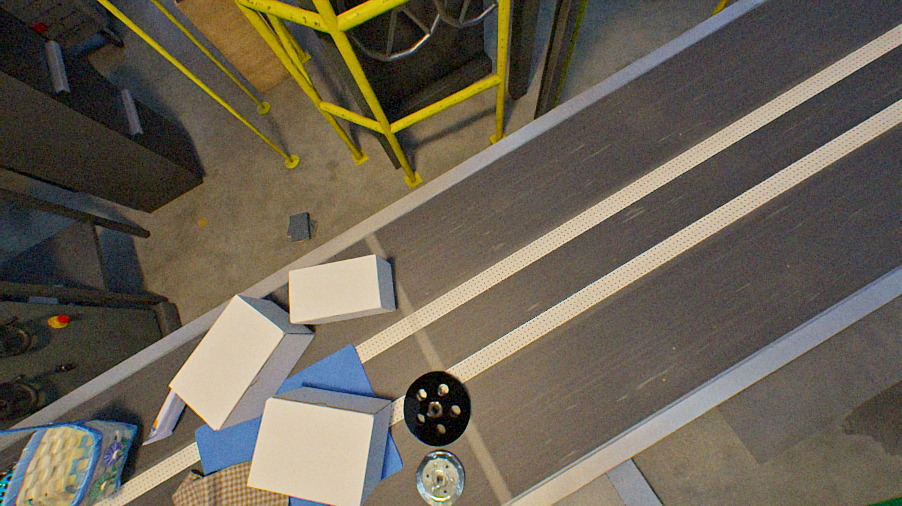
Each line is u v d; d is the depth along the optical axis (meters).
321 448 0.561
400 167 1.895
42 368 1.219
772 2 0.790
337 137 2.019
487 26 2.080
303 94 2.144
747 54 0.764
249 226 1.942
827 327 0.606
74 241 1.689
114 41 2.415
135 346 1.573
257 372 0.613
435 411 0.658
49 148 1.481
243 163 2.067
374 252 0.765
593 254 0.695
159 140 1.806
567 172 0.750
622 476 1.274
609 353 0.642
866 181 0.658
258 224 1.937
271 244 1.890
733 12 0.801
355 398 0.652
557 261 0.702
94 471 0.623
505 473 0.614
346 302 0.632
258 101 2.094
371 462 0.571
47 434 0.654
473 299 0.705
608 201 0.720
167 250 1.978
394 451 0.646
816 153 0.685
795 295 0.623
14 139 1.388
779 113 0.718
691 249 0.670
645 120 0.757
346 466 0.548
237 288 1.847
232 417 0.610
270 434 0.579
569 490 0.596
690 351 0.624
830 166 0.675
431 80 1.874
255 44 1.922
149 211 2.048
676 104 0.756
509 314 0.687
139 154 1.710
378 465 0.613
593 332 0.656
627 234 0.696
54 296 1.400
